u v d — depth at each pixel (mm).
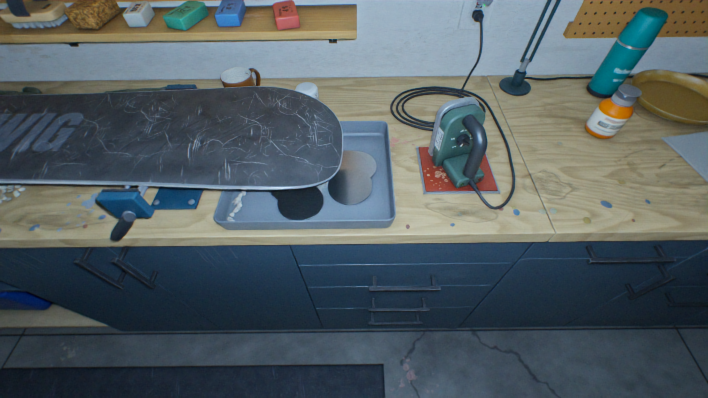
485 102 878
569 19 846
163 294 956
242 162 555
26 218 662
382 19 842
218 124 617
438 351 1323
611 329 1370
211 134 599
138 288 915
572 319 1207
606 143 783
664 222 642
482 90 923
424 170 724
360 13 830
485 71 966
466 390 1238
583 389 1236
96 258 757
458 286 923
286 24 717
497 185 701
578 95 904
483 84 941
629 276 873
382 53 918
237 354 1323
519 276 867
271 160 565
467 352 1320
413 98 902
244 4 774
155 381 1261
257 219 650
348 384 1249
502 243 713
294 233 634
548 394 1227
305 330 1379
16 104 662
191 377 1269
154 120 626
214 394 1233
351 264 799
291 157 580
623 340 1343
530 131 813
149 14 755
